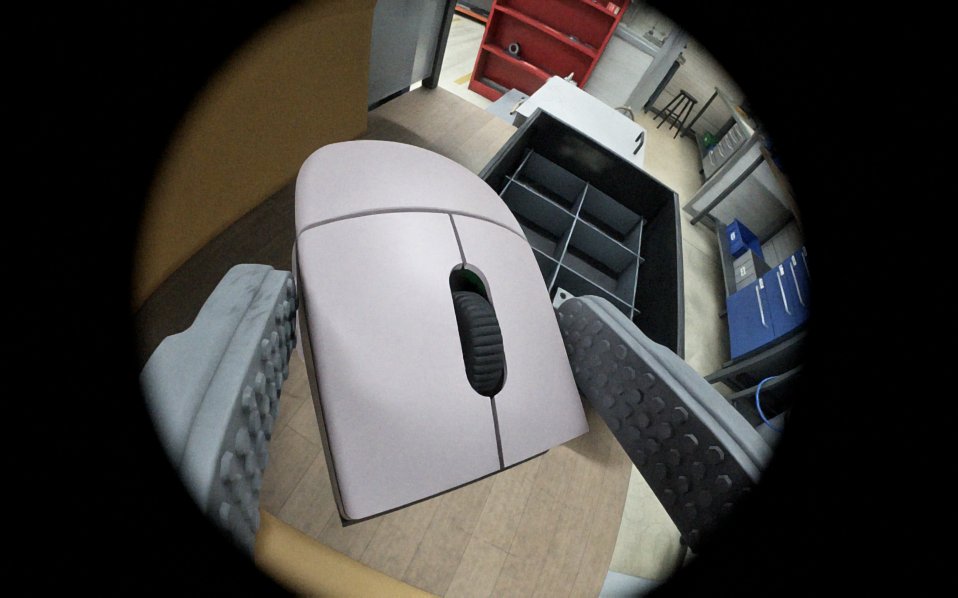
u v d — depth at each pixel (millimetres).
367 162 70
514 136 421
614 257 496
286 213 388
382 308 52
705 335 1869
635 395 56
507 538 275
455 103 661
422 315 54
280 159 238
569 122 770
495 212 79
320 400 50
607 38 1884
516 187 482
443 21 543
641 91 2223
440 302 56
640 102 2286
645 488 1232
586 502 313
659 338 343
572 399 67
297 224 60
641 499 1201
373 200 62
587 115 839
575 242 509
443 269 59
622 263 497
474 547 264
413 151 82
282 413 275
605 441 356
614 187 538
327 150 76
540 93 820
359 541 241
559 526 293
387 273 55
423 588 235
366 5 212
